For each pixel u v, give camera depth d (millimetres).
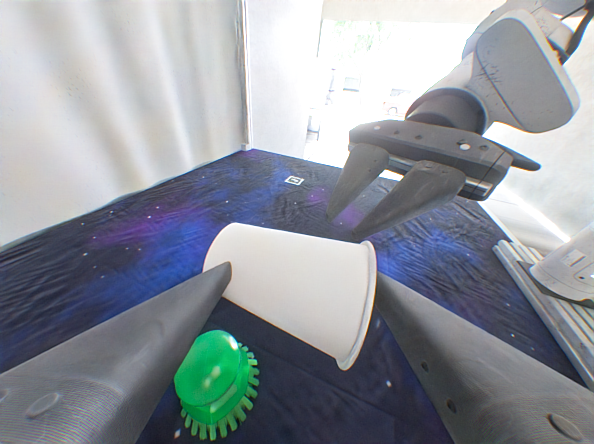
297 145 2327
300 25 1520
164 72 615
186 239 484
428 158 155
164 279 386
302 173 911
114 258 416
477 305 402
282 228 556
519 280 456
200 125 823
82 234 464
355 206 700
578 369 310
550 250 1891
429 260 502
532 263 471
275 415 242
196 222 542
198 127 819
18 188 409
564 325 346
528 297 424
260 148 1502
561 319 354
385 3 5596
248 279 118
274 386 266
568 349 330
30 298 329
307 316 107
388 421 246
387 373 290
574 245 366
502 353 56
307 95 2144
